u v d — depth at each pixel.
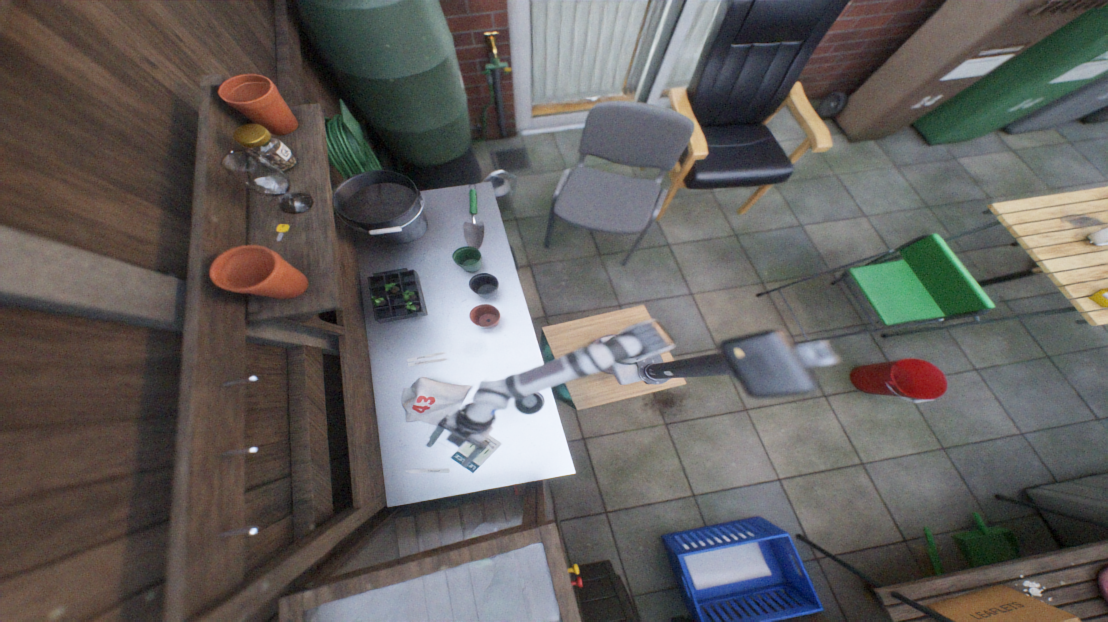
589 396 1.050
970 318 1.924
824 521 1.587
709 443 1.702
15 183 0.420
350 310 0.959
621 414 1.749
